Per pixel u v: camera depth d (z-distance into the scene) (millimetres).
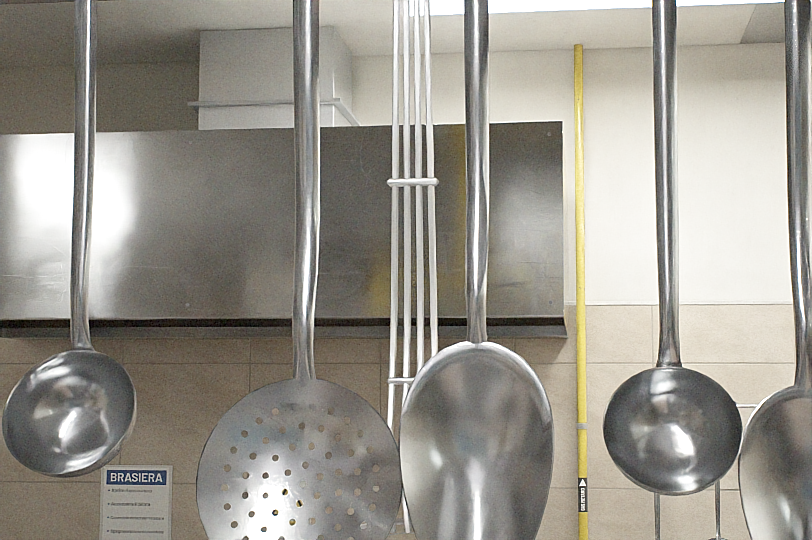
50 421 758
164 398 4116
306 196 738
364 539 700
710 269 3937
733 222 3942
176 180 3073
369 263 2992
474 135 723
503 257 2952
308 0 740
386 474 708
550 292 2930
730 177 3957
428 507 697
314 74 739
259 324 4099
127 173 3091
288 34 3825
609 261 3980
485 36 724
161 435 4106
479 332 705
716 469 691
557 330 3810
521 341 3984
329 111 3785
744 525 3843
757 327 3894
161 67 4235
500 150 2977
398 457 706
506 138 2978
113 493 4106
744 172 3953
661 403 718
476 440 710
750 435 692
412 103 4112
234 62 3839
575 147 3968
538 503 685
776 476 696
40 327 4194
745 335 3897
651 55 4026
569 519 3912
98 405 763
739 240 3935
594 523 3901
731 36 3911
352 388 4039
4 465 4165
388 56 4137
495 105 4075
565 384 3953
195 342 4121
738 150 3961
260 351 4090
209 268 3041
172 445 4098
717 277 3932
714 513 3858
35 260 3101
